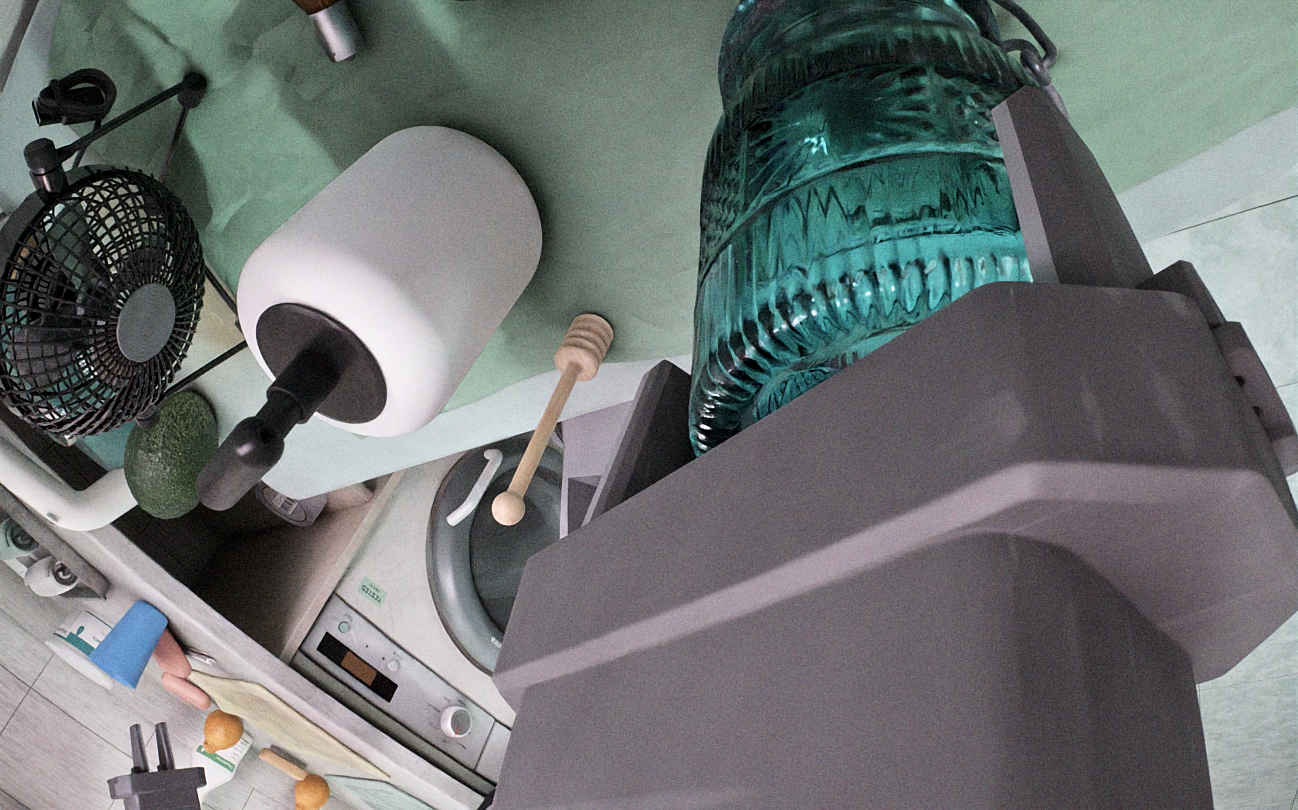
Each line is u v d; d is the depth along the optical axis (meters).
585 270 0.326
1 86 0.445
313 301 0.223
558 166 0.293
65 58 0.314
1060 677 0.050
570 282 0.333
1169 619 0.065
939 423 0.064
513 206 0.279
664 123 0.268
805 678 0.064
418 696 1.103
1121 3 0.192
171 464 0.465
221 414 0.510
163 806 0.708
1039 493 0.054
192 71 0.303
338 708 0.938
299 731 1.026
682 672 0.079
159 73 0.308
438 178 0.256
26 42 0.314
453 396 0.412
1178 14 0.187
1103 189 0.099
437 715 1.121
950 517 0.059
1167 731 0.058
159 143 0.340
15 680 1.037
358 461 0.494
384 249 0.227
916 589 0.060
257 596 1.113
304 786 1.281
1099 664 0.053
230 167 0.339
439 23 0.261
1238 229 0.994
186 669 0.889
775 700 0.066
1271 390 0.064
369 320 0.223
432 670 1.145
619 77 0.260
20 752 1.005
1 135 0.370
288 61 0.288
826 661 0.063
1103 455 0.053
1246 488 0.050
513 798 0.093
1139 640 0.062
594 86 0.265
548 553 0.120
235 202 0.354
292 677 0.897
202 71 0.302
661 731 0.076
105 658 0.747
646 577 0.091
